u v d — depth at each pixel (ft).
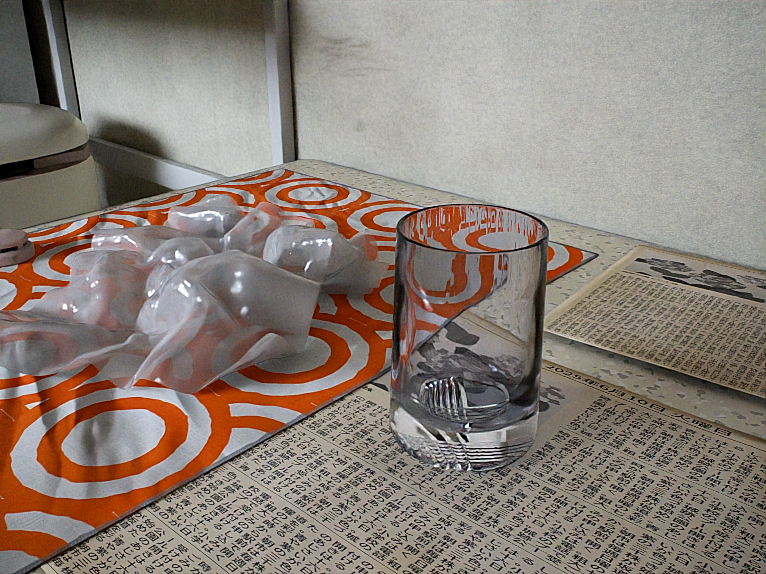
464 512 1.170
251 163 3.486
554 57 2.303
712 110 2.037
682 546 1.099
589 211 2.379
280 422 1.388
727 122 2.020
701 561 1.073
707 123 2.056
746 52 1.938
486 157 2.584
